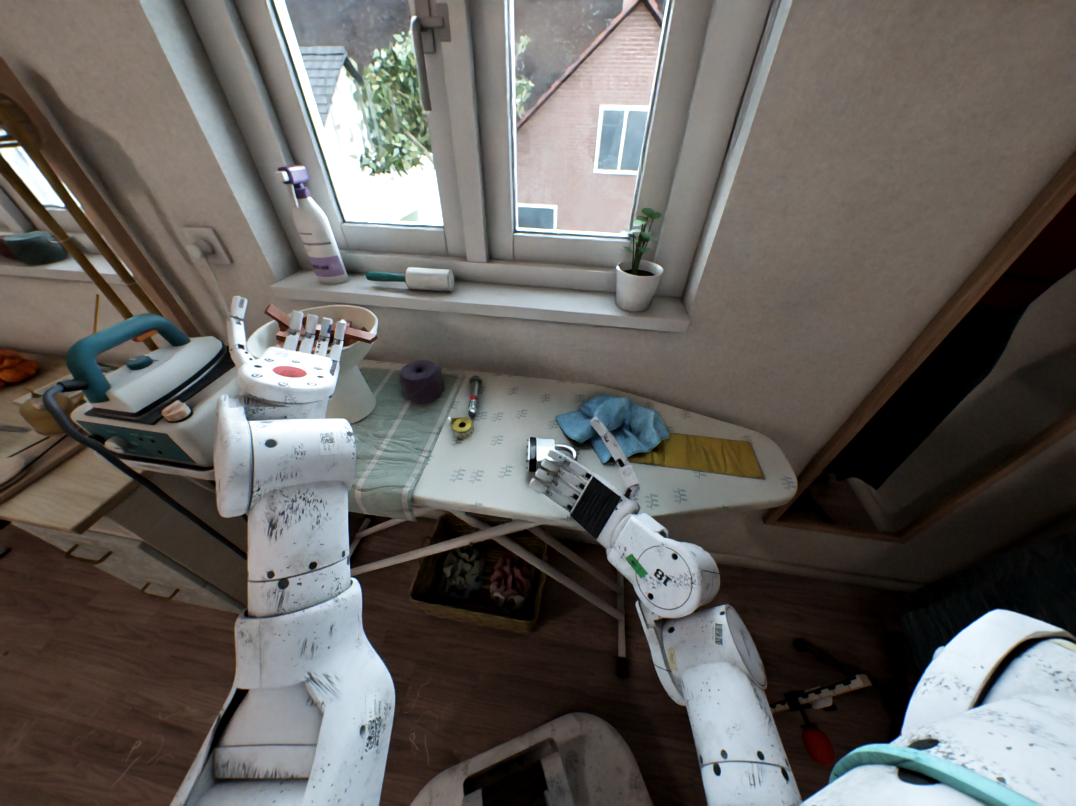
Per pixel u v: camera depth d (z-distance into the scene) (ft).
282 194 2.607
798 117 1.687
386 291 2.675
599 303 2.560
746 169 1.854
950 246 1.930
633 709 3.471
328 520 0.986
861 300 2.194
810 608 4.186
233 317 1.494
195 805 0.784
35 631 3.883
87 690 3.504
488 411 2.517
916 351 2.278
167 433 1.980
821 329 2.358
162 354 2.173
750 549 4.308
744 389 2.775
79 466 2.724
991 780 0.225
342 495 1.040
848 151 1.739
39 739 3.222
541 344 2.799
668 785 3.079
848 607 4.197
